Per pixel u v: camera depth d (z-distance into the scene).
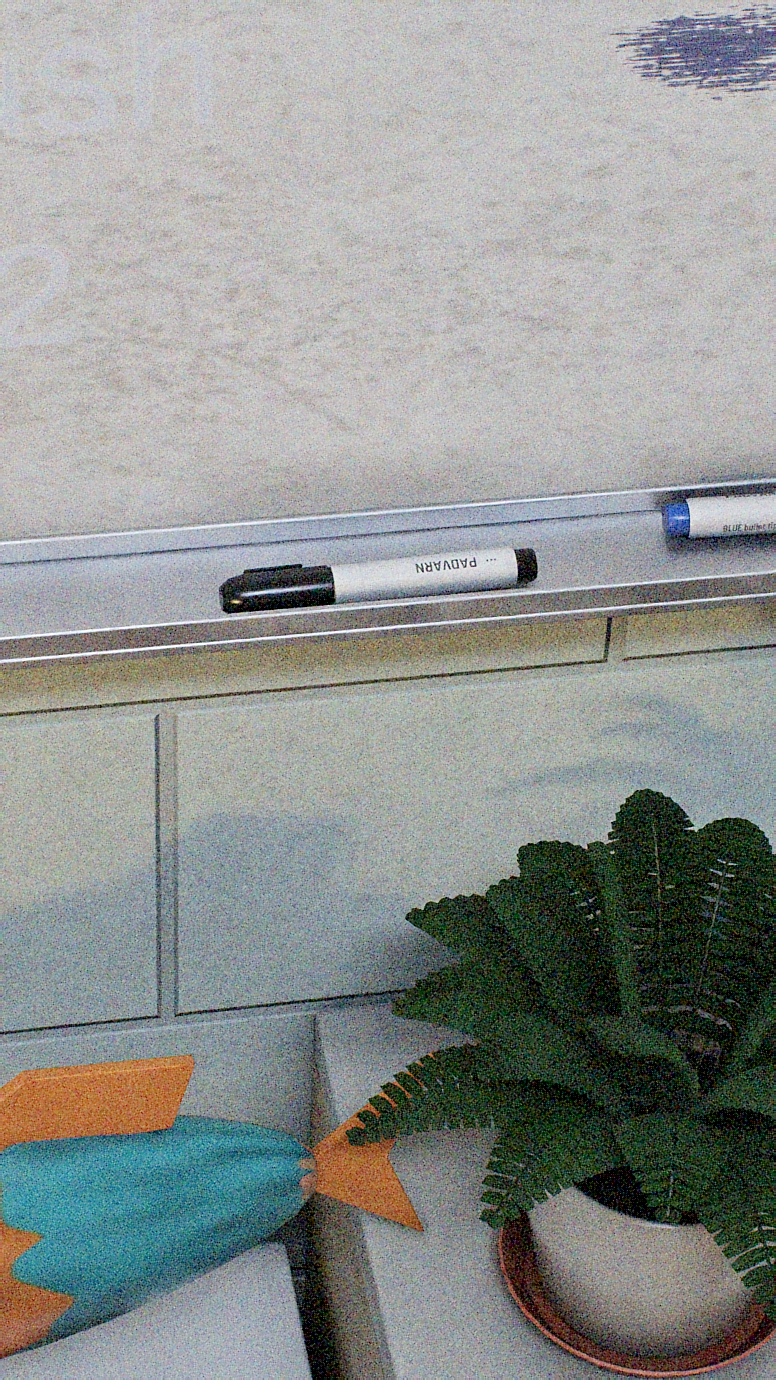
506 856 1.572
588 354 1.369
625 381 1.382
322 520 1.398
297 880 1.558
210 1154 1.397
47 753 1.479
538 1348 1.469
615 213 1.326
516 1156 1.332
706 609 1.491
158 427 1.356
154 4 1.229
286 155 1.282
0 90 1.241
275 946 1.584
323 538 1.406
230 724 1.486
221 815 1.522
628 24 1.270
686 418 1.400
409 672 1.485
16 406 1.337
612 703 1.519
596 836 1.573
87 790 1.498
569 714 1.519
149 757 1.491
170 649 1.352
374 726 1.502
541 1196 1.322
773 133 1.314
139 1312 1.650
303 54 1.254
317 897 1.568
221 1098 1.648
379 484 1.395
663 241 1.339
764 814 1.583
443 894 1.581
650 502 1.423
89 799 1.501
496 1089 1.372
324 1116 1.613
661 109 1.298
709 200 1.330
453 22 1.256
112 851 1.525
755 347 1.382
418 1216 1.522
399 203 1.305
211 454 1.369
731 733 1.544
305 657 1.468
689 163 1.316
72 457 1.358
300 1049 1.635
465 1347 1.468
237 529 1.394
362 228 1.310
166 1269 1.410
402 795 1.534
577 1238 1.414
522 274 1.337
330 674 1.477
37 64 1.237
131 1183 1.380
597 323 1.360
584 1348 1.465
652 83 1.289
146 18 1.232
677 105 1.298
